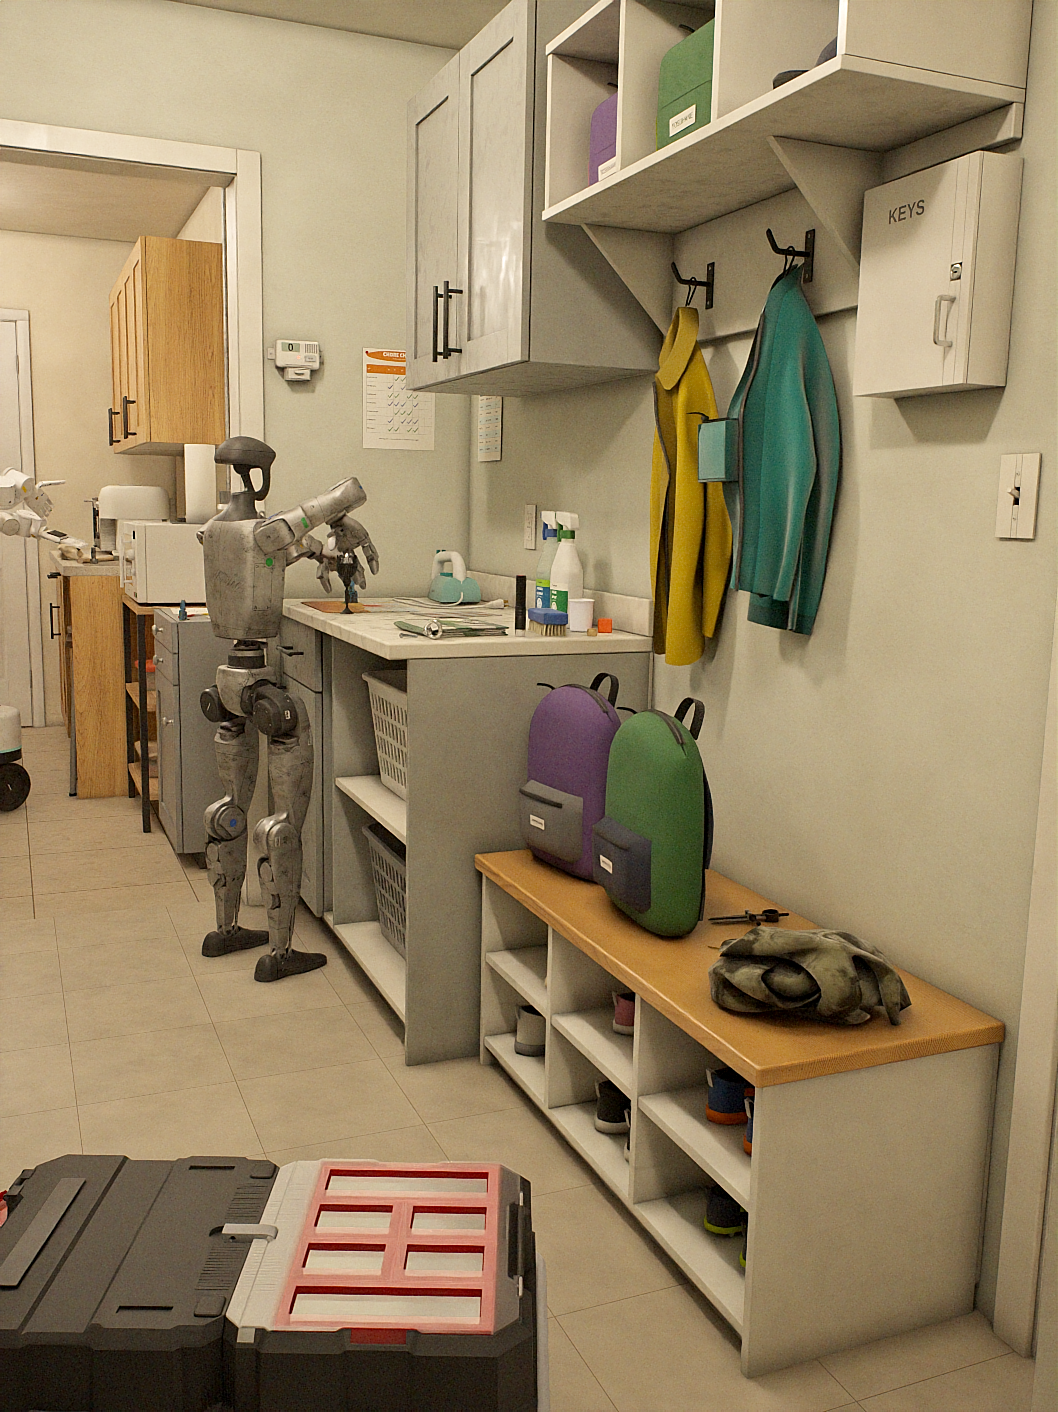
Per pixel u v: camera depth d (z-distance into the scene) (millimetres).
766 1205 1654
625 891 2081
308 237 3409
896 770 1962
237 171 3300
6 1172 2165
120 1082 2508
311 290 3434
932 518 1862
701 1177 2032
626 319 2548
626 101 2091
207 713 3144
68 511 6269
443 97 2826
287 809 3041
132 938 3332
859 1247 1731
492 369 2658
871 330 1854
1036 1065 1697
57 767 5424
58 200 5348
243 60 3276
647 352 2577
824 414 2051
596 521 2916
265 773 3577
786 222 2138
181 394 4783
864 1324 1757
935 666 1869
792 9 1840
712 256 2361
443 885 2574
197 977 3069
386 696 2871
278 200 3364
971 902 1819
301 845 3076
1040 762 1686
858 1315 1750
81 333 6167
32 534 5063
